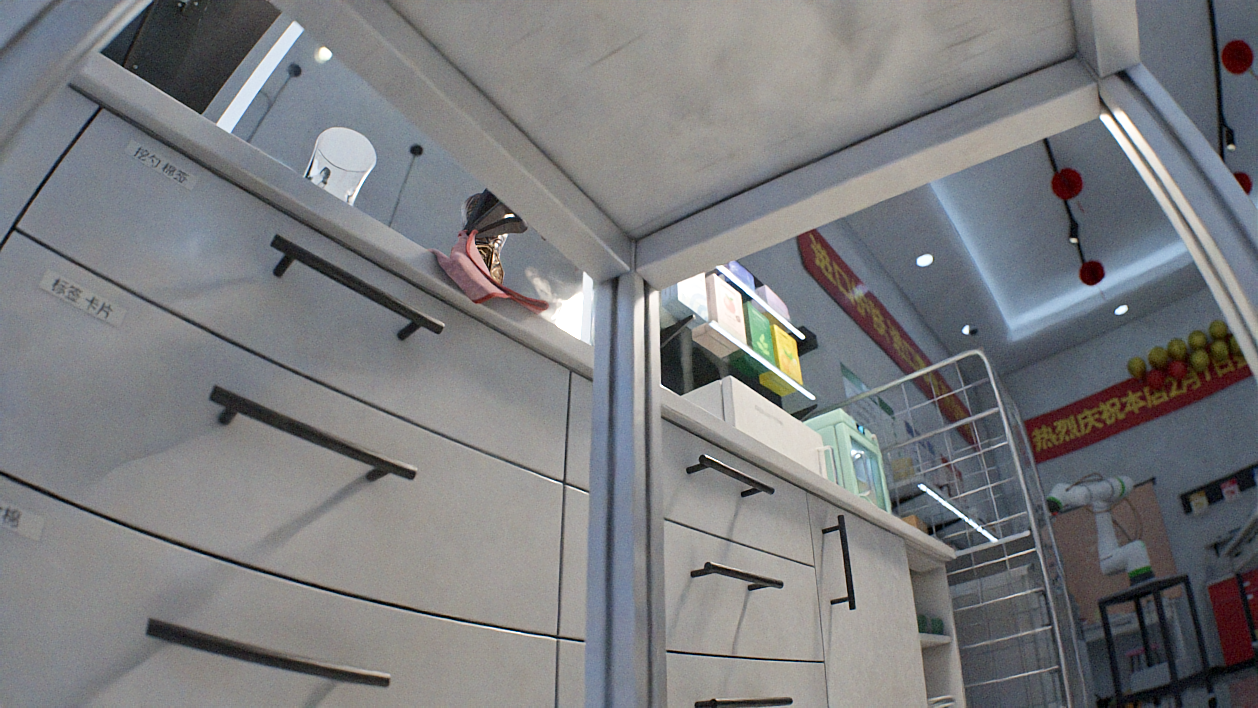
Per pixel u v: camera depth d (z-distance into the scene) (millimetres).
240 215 460
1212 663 3599
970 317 5357
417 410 537
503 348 649
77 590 269
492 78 415
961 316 5344
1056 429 5566
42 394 292
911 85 417
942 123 423
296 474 425
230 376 410
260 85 1021
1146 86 330
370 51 350
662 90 428
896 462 2705
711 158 481
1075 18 347
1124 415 5103
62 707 231
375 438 493
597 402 484
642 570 401
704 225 515
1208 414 4485
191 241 417
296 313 475
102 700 253
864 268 4227
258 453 407
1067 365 5739
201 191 435
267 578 376
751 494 885
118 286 362
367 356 516
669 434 817
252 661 311
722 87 426
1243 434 4165
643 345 506
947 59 396
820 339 2921
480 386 605
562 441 663
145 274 378
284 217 495
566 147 470
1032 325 5585
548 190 460
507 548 552
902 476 2654
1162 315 5149
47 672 233
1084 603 4627
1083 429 5361
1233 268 255
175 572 326
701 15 378
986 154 421
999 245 4832
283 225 492
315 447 447
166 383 368
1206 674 2127
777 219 485
